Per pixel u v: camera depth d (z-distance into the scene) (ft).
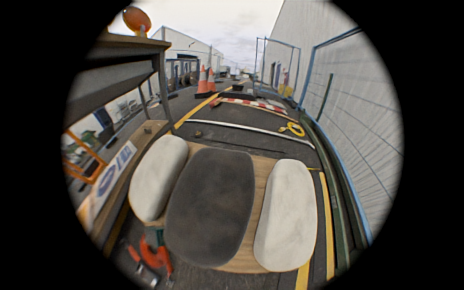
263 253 0.205
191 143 1.590
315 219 0.286
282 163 0.948
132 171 0.682
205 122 2.900
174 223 0.352
